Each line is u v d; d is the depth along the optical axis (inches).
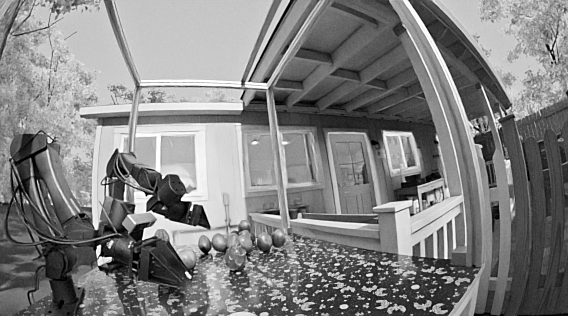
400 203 24.36
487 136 163.80
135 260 11.29
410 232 23.54
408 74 88.80
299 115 135.57
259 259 27.41
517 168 20.59
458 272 10.19
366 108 151.36
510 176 71.91
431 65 14.05
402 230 23.06
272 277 19.92
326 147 135.71
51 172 10.22
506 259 19.56
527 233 16.14
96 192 81.35
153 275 11.65
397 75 95.86
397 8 16.07
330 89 116.79
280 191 49.51
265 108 119.54
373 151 151.17
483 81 87.80
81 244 10.25
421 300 9.15
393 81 99.14
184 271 13.61
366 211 134.76
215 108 109.17
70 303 7.93
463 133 11.88
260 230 91.71
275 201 114.70
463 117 11.93
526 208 17.56
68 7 67.08
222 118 117.06
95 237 11.19
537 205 15.45
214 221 100.74
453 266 11.46
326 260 23.15
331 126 142.50
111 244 11.71
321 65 86.83
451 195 34.87
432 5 40.19
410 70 87.16
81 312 7.92
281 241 32.65
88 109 83.05
